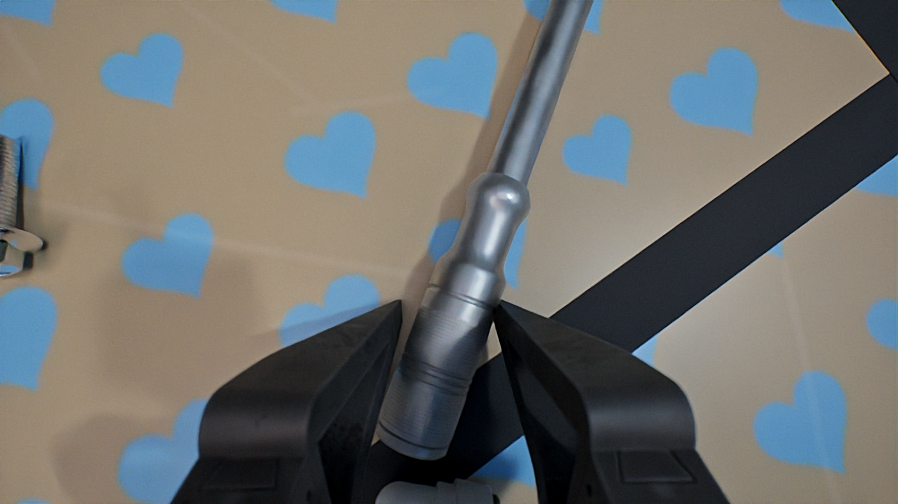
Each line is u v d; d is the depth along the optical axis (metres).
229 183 0.153
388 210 0.155
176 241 0.149
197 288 0.148
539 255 0.157
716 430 0.153
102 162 0.151
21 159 0.149
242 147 0.154
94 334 0.144
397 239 0.154
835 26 0.176
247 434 0.067
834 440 0.156
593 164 0.162
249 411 0.068
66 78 0.153
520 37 0.167
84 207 0.148
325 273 0.151
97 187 0.150
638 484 0.064
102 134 0.152
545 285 0.156
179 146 0.153
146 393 0.143
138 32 0.157
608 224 0.160
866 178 0.169
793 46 0.174
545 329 0.106
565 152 0.162
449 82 0.163
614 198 0.161
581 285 0.156
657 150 0.165
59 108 0.152
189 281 0.148
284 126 0.156
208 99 0.156
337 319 0.149
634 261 0.159
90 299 0.145
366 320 0.116
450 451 0.146
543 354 0.091
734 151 0.167
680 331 0.157
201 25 0.159
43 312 0.144
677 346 0.156
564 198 0.160
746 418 0.154
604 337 0.154
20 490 0.137
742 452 0.153
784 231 0.164
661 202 0.162
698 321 0.158
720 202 0.164
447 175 0.158
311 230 0.153
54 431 0.139
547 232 0.158
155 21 0.158
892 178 0.170
